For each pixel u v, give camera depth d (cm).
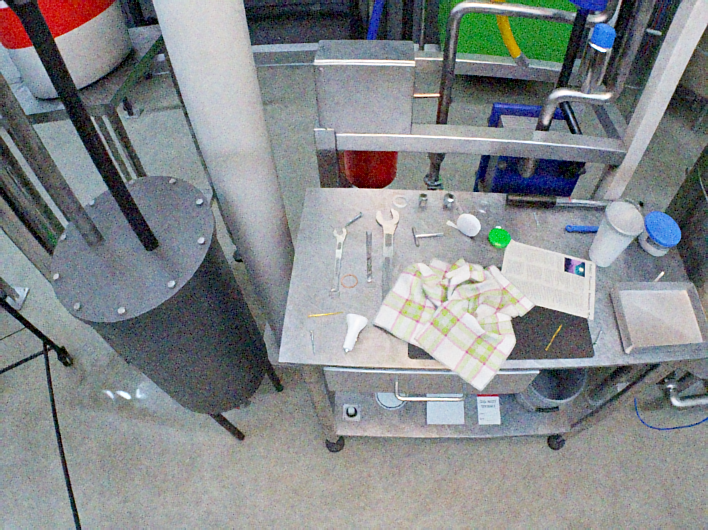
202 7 63.5
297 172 237.1
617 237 79.5
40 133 278.2
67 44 83.1
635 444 144.7
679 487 131.9
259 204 103.9
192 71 73.0
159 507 137.1
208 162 93.5
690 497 129.2
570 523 129.9
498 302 80.9
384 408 141.0
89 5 81.7
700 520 124.2
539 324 81.1
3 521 128.9
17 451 145.3
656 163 240.6
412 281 85.7
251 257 120.0
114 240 80.4
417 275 85.7
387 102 92.1
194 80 74.6
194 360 91.7
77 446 149.0
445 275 87.4
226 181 96.1
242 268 200.4
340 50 88.2
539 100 276.9
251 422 158.1
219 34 68.8
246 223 107.8
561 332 79.9
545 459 145.4
